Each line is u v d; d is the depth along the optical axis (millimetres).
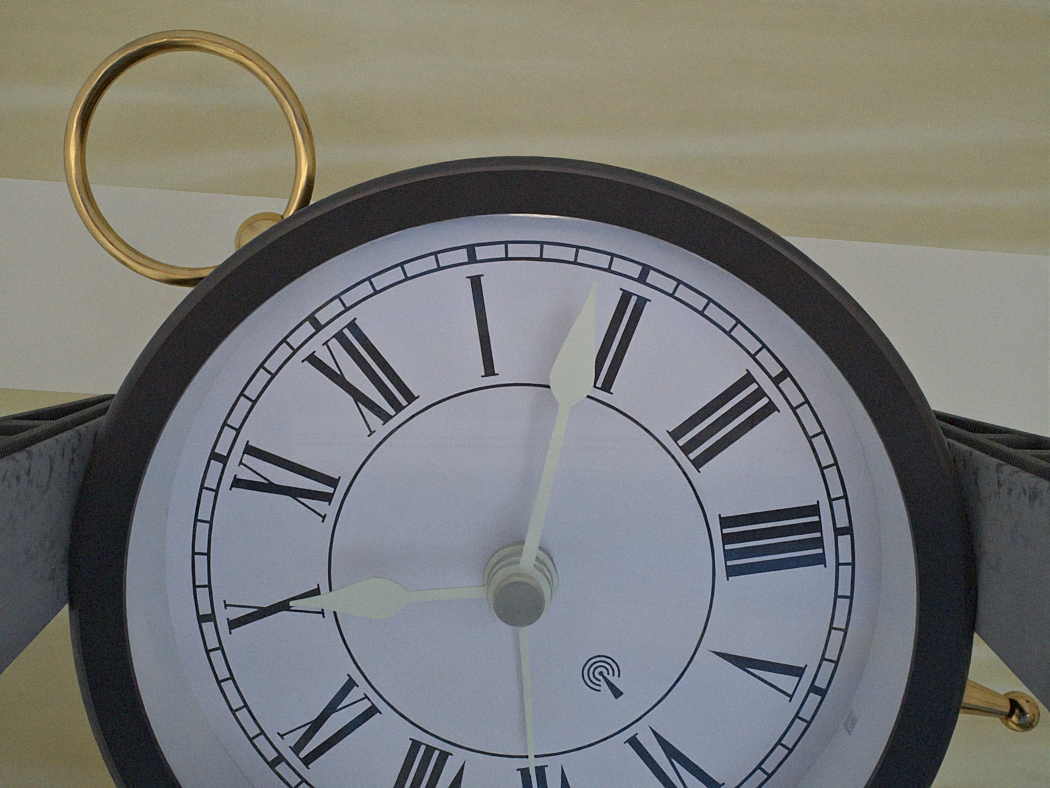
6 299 138
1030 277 143
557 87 136
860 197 140
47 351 139
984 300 143
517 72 136
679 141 138
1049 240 142
